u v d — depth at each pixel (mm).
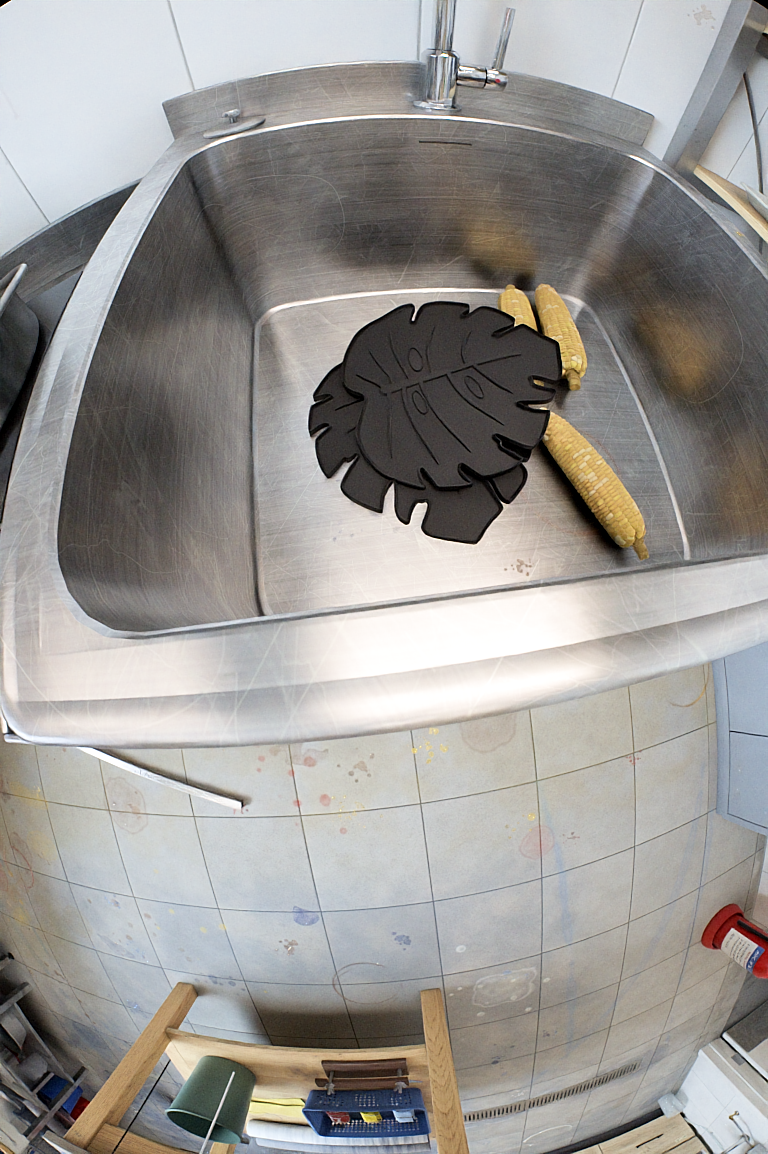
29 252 260
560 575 387
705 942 748
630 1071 636
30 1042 491
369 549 392
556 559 390
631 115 168
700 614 117
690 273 253
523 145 223
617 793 890
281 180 262
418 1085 523
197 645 117
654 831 865
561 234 346
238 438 367
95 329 144
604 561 389
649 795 884
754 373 232
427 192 298
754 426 255
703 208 184
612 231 318
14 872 825
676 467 386
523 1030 745
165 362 219
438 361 397
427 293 451
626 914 820
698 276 245
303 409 419
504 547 392
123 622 141
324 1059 548
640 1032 695
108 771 906
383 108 201
